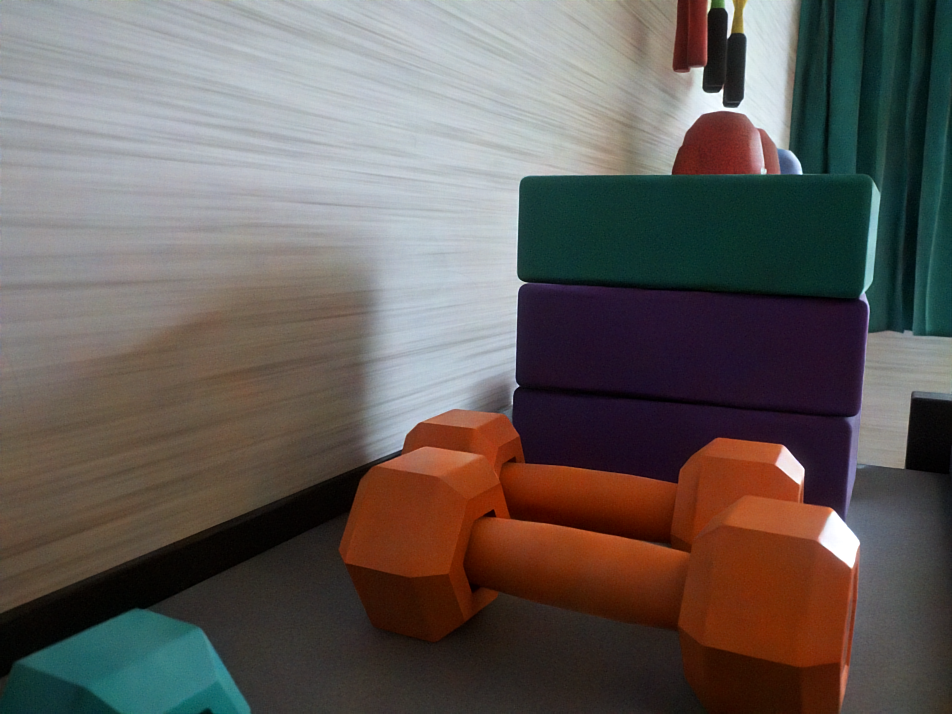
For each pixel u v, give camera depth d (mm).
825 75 2654
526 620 427
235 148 498
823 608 313
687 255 575
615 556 369
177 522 481
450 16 710
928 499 646
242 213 508
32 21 378
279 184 535
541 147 906
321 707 345
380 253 645
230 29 486
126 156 429
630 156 1194
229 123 492
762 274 557
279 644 396
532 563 380
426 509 386
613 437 612
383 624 411
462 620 398
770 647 311
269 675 368
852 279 535
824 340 551
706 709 346
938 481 696
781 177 547
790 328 557
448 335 753
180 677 242
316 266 576
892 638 417
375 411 657
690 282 577
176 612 426
